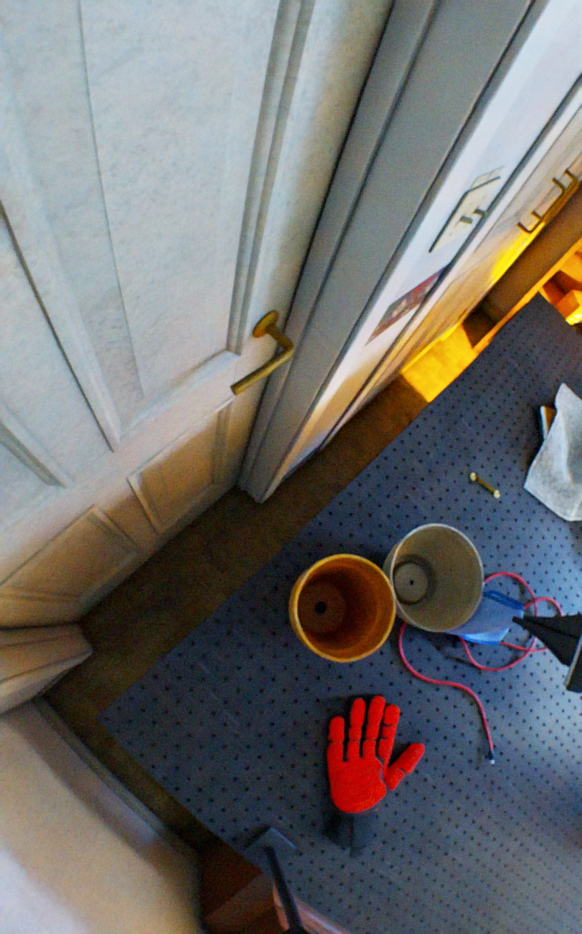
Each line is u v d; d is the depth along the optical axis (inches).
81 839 30.30
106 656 51.92
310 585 25.79
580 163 35.91
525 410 33.98
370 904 19.97
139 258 12.99
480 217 23.75
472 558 24.67
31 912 17.99
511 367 35.24
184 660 23.57
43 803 30.57
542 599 28.58
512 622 22.31
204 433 33.47
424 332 53.81
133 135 8.75
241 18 7.33
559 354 37.39
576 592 29.53
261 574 25.96
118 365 17.66
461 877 21.23
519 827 22.92
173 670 23.28
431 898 20.48
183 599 56.17
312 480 64.70
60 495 21.48
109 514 30.66
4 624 30.12
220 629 24.51
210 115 9.77
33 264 9.57
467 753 24.33
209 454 40.53
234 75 8.95
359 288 20.76
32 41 5.18
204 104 9.29
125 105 7.81
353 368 34.14
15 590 27.52
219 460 43.78
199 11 6.56
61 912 20.03
